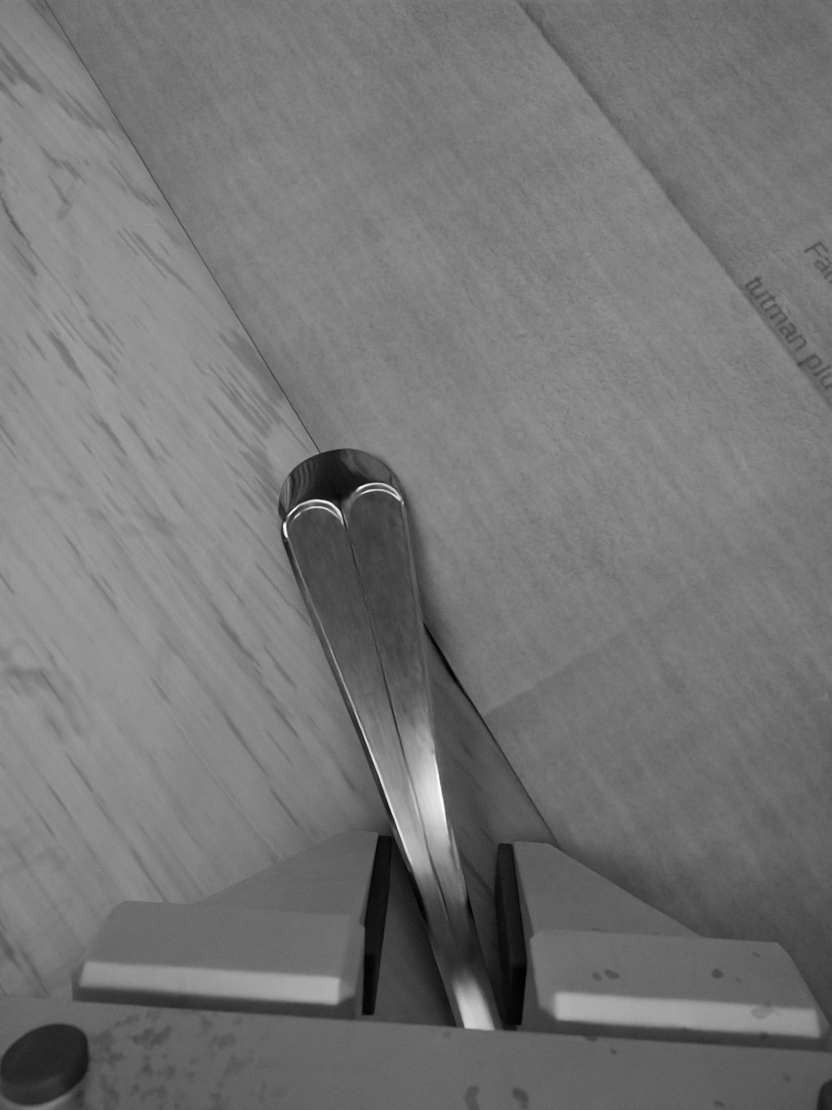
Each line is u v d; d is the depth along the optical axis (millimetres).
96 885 122
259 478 135
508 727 121
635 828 117
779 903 115
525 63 146
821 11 146
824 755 119
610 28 147
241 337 140
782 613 123
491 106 144
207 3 150
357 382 134
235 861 122
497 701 122
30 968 120
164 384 139
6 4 157
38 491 136
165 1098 59
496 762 124
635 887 116
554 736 121
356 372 134
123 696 128
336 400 133
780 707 120
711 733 120
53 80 153
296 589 131
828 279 135
